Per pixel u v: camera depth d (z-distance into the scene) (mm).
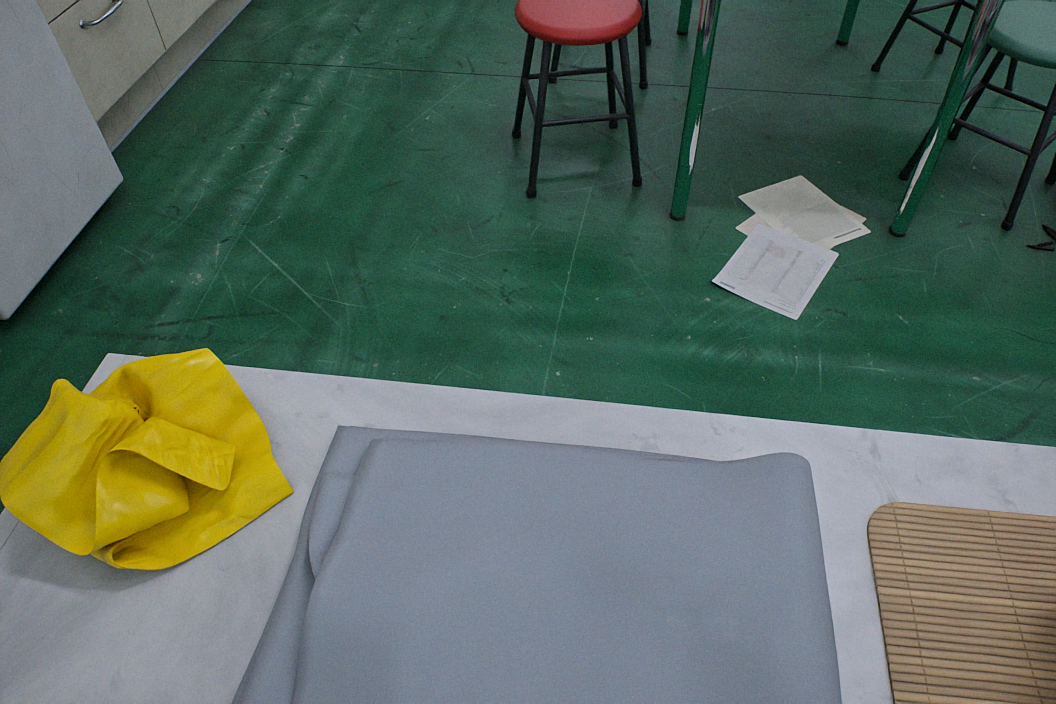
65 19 1885
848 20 2546
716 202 2014
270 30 2727
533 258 1870
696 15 2770
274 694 441
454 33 2690
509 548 493
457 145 2210
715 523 490
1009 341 1667
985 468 561
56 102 1759
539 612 468
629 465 543
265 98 2400
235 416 581
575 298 1772
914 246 1886
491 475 538
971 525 525
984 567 504
